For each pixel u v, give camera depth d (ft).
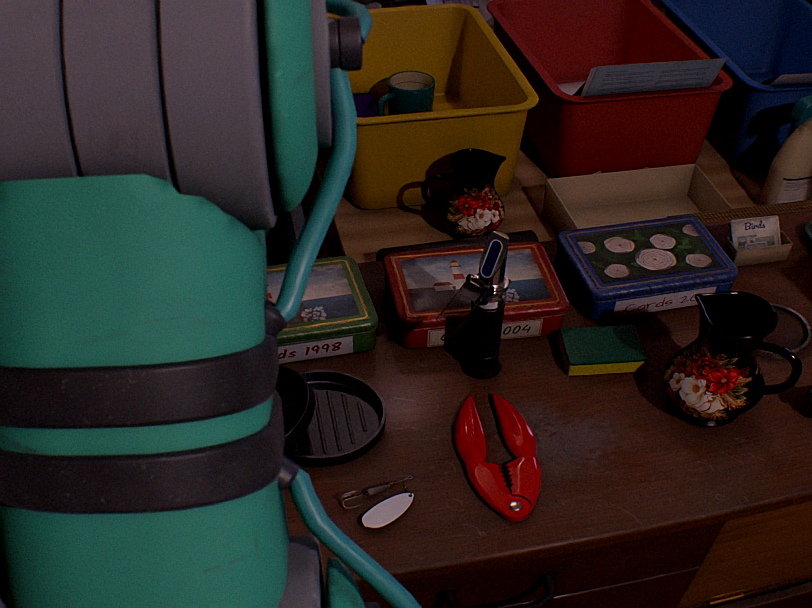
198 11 0.664
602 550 3.103
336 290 3.622
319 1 0.743
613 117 5.301
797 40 6.344
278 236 6.358
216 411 0.738
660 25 5.929
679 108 5.344
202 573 0.739
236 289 0.756
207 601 0.741
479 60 5.871
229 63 0.672
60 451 0.718
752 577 3.758
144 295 0.712
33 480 0.717
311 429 3.303
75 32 0.660
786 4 6.369
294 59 0.704
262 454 0.776
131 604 0.728
